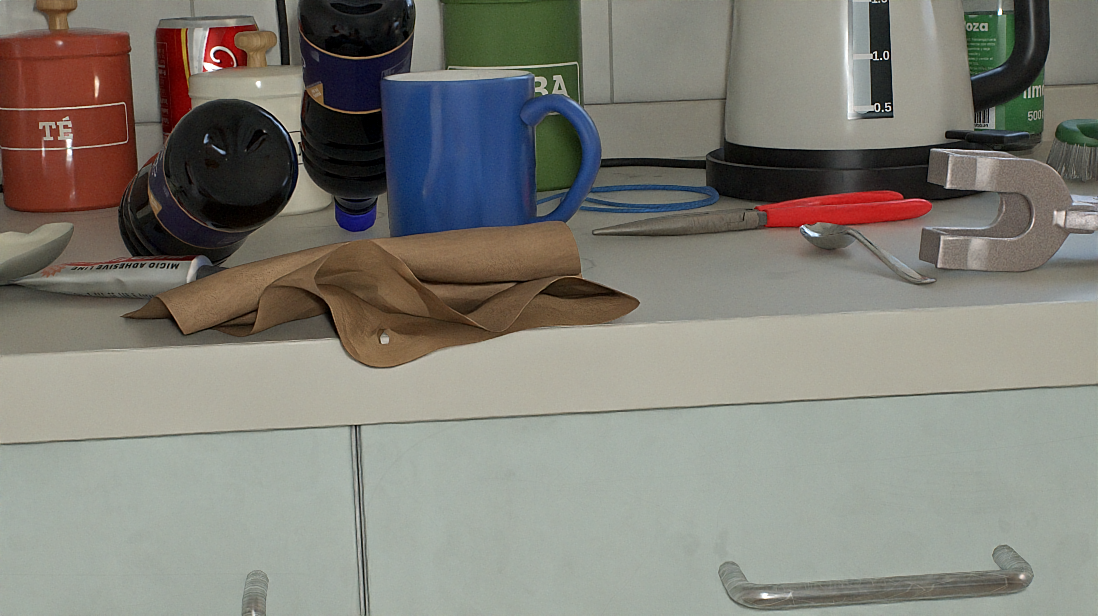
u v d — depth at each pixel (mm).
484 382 840
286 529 870
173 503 863
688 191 1255
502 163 979
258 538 870
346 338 808
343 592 878
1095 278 911
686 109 1436
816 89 1169
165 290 915
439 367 837
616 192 1262
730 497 887
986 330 857
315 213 1212
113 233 1156
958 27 1194
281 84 1186
